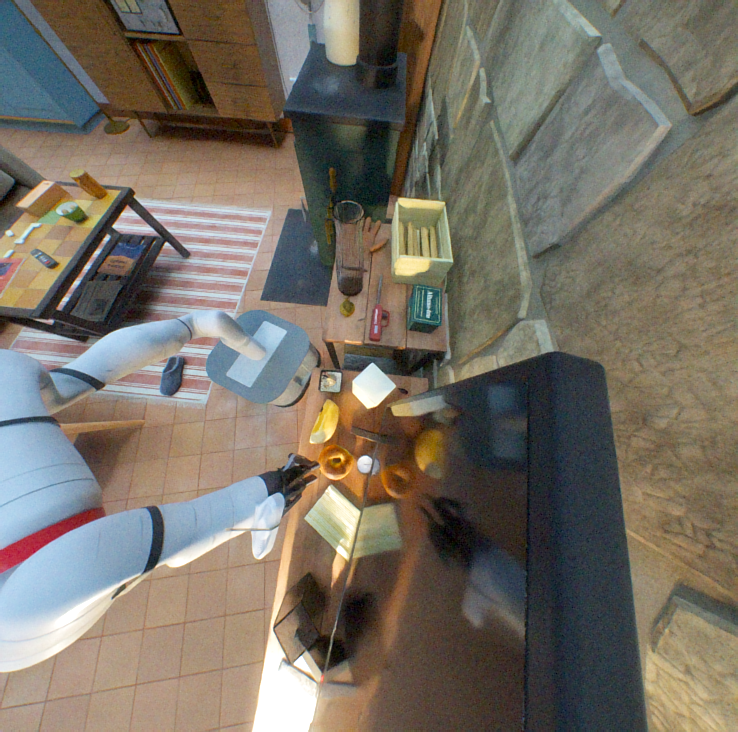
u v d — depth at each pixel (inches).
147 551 6.38
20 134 69.36
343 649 10.18
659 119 6.16
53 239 33.82
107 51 51.70
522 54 12.70
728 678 4.18
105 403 41.47
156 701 28.45
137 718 27.81
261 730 14.19
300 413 42.68
